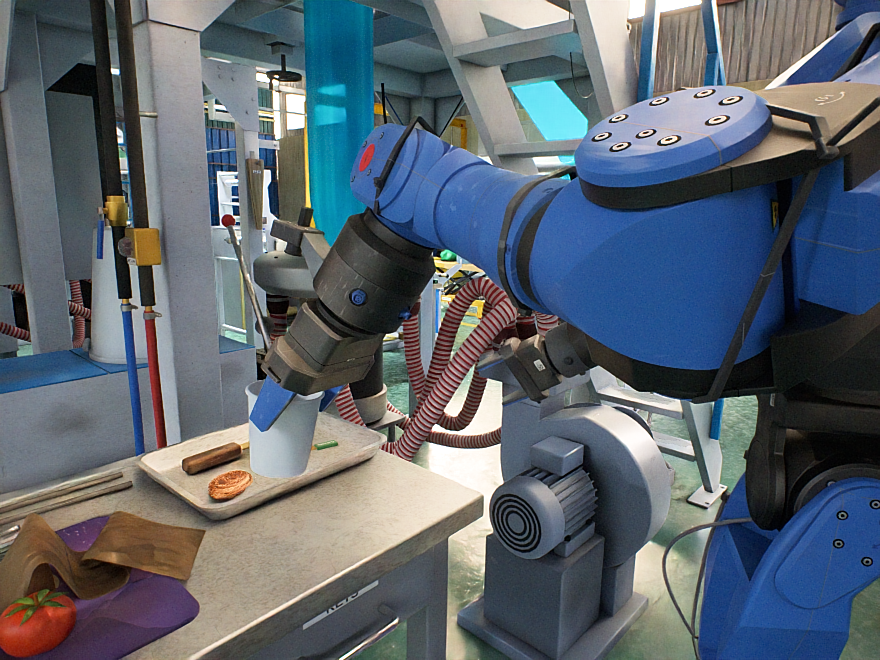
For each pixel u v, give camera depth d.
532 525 1.537
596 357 0.312
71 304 2.989
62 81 3.224
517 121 1.827
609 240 0.241
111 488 0.809
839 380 0.508
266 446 0.552
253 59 2.353
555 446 1.675
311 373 0.495
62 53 1.958
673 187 0.219
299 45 2.495
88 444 1.491
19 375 1.466
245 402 1.807
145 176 1.175
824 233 0.232
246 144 3.479
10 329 2.855
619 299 0.257
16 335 2.878
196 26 1.132
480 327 1.668
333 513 0.765
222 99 3.326
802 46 8.859
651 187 0.222
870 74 0.254
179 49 1.123
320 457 0.931
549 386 0.979
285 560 0.663
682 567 2.086
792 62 8.964
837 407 0.530
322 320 0.496
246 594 0.604
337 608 0.678
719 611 0.703
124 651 0.520
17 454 1.378
